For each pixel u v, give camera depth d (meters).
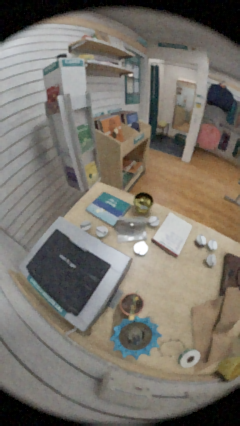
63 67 0.279
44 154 0.852
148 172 2.097
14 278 0.293
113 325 0.271
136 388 0.069
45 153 0.856
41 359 0.086
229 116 1.512
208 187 1.880
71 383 0.062
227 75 0.843
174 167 2.213
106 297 0.249
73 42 0.264
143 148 1.680
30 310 0.224
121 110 1.350
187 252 0.391
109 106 1.180
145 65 1.148
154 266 0.372
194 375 0.114
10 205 0.749
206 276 0.332
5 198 0.698
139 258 0.391
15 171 0.689
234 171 2.325
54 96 0.414
